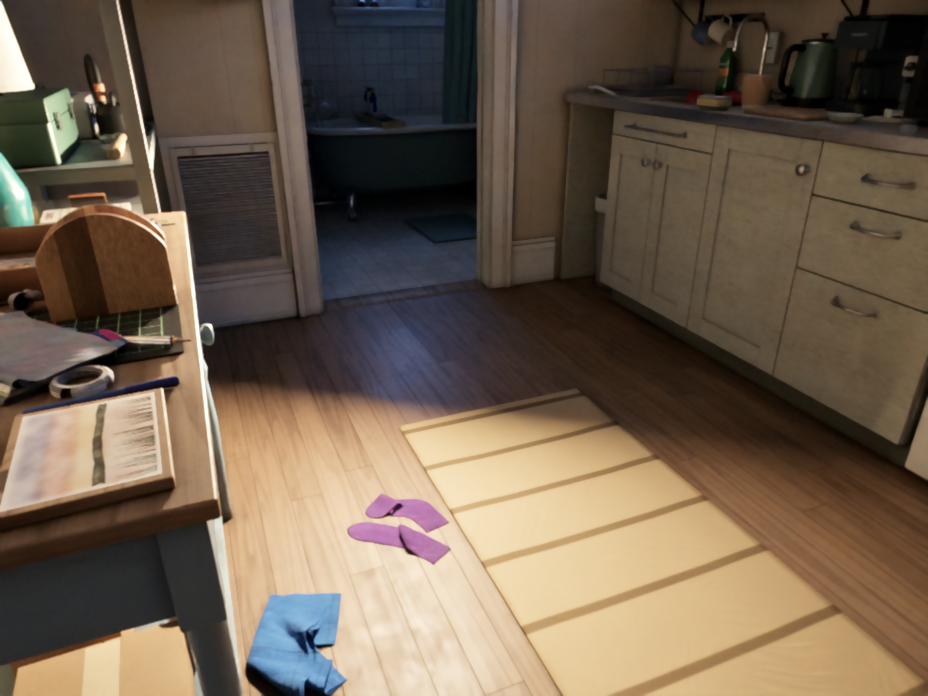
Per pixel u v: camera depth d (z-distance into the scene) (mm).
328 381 2432
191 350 787
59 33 2288
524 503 1779
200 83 2509
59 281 843
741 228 2262
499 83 2932
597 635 1382
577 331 2841
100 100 1728
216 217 2713
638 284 2843
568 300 3179
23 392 682
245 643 1375
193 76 2491
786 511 1753
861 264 1862
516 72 2962
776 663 1320
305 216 2837
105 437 592
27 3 2224
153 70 2435
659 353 2639
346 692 1271
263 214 2774
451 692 1270
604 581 1522
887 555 1602
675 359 2589
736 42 2529
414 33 4949
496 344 2723
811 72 2320
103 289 868
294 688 1245
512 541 1640
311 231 2872
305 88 4811
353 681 1293
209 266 2773
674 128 2475
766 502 1787
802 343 2096
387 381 2431
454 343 2733
